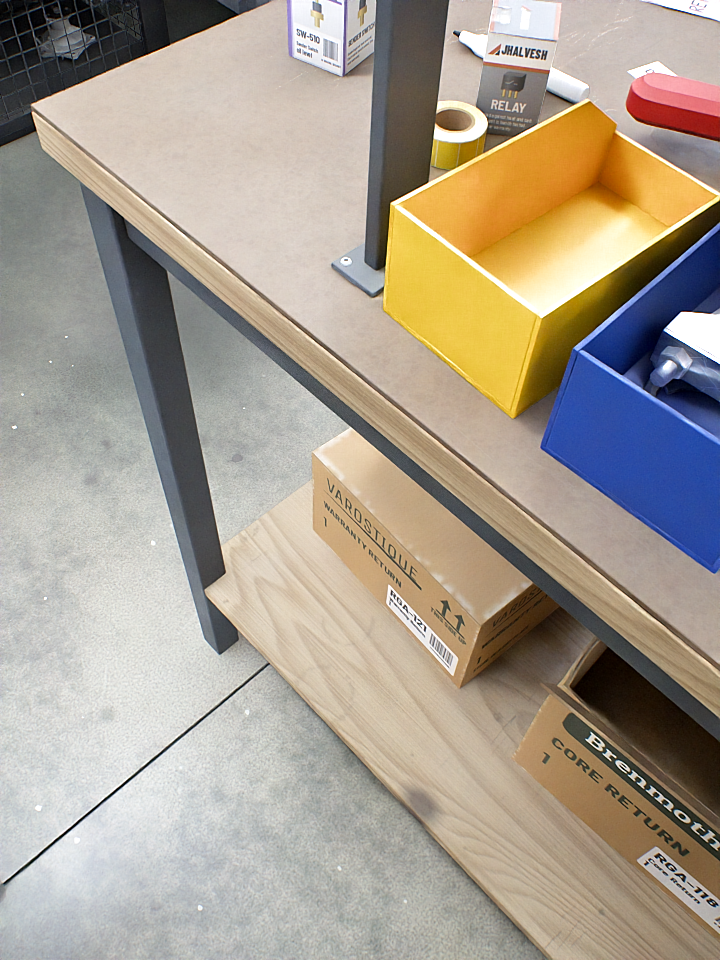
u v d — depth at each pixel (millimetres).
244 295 527
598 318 449
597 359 420
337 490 1066
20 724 1267
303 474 1535
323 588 1165
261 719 1283
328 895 1152
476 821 1002
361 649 1117
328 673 1097
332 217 551
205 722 1278
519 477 441
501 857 980
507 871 972
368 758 1038
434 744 1051
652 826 885
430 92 448
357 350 487
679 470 388
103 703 1289
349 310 504
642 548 420
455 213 485
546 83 569
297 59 652
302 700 1302
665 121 576
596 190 569
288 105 618
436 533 1005
